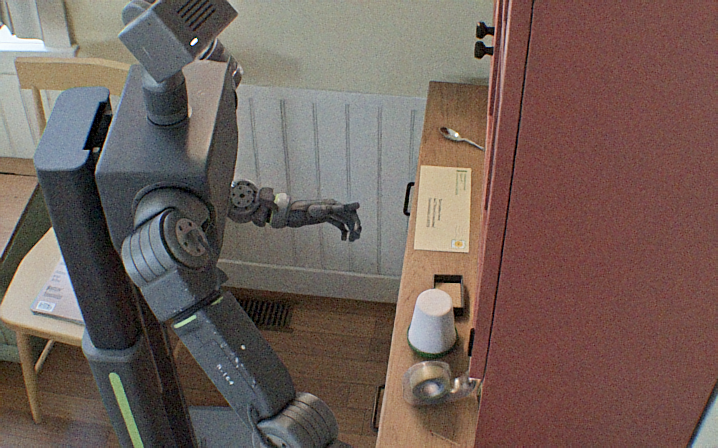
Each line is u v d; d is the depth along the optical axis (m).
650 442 1.270
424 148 2.062
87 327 1.622
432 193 1.961
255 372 1.277
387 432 1.564
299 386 2.675
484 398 1.240
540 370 1.183
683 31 0.815
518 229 1.017
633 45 0.835
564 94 0.885
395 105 2.364
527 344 1.150
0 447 2.511
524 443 1.305
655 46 0.831
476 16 2.158
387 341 2.785
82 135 1.402
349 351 2.761
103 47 2.356
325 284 2.865
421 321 1.621
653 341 1.117
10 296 2.299
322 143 2.493
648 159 0.925
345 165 2.537
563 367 1.174
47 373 2.697
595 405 1.222
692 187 0.941
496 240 1.037
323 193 2.619
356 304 2.884
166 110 1.360
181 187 1.329
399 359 1.670
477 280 1.269
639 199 0.963
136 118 1.399
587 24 0.827
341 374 2.703
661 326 1.097
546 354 1.160
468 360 1.667
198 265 1.284
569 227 1.005
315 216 1.725
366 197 2.609
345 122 2.434
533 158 0.946
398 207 2.619
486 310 1.121
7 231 2.460
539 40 0.847
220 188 1.420
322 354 2.753
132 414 1.775
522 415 1.257
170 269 1.261
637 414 1.226
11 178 2.609
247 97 2.407
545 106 0.898
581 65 0.859
